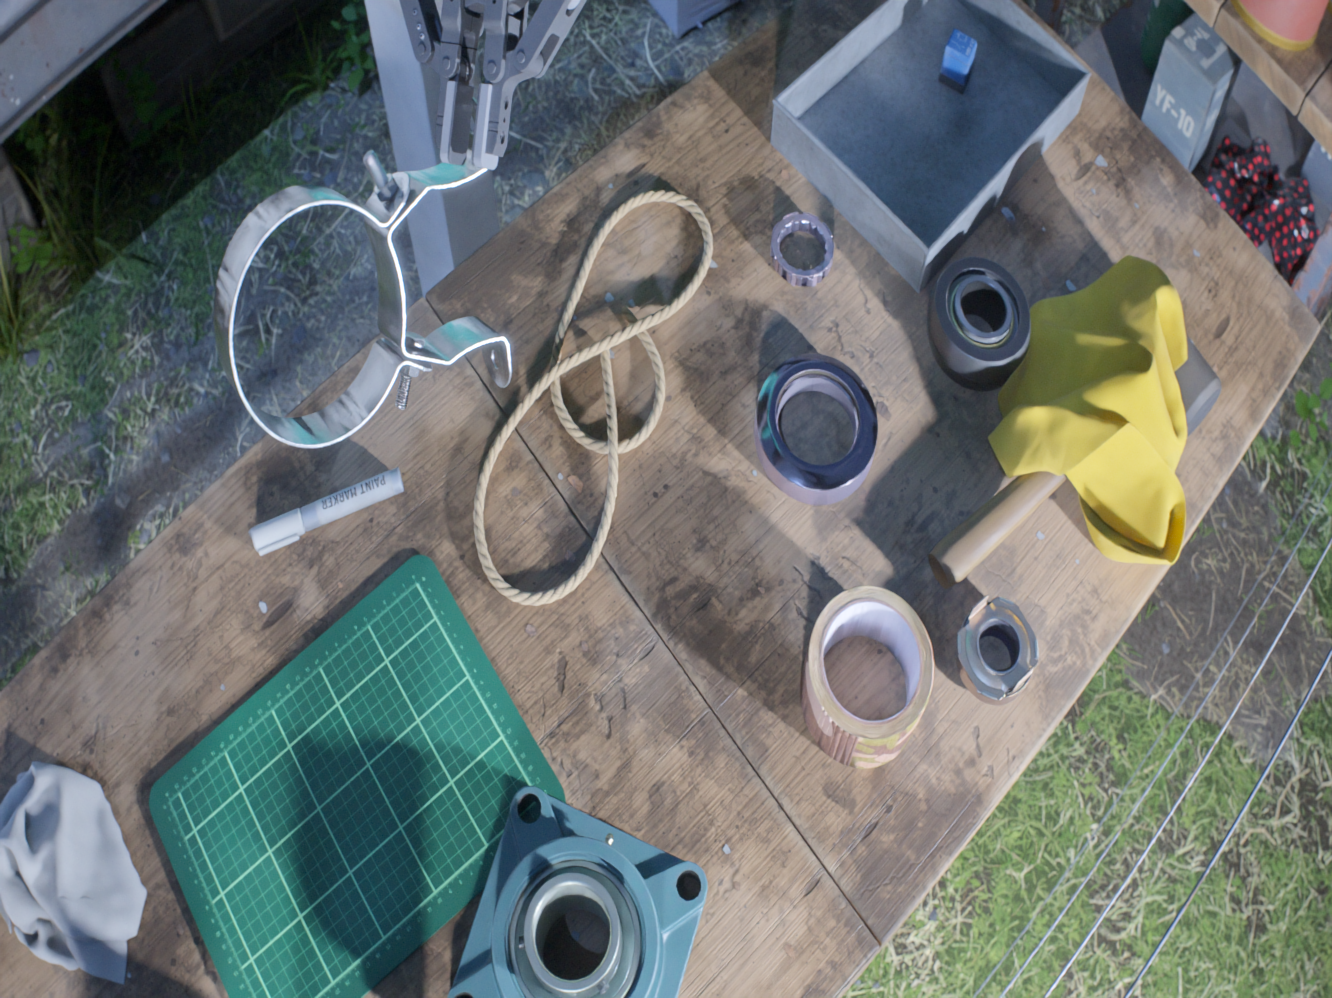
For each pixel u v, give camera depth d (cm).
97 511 192.9
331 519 95.4
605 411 100.6
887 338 103.9
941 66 117.5
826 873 85.2
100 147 206.7
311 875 84.1
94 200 211.9
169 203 221.0
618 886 80.6
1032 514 97.0
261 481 97.8
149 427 199.8
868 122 113.9
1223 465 99.1
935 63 117.6
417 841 85.4
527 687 90.8
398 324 66.0
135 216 219.9
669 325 104.2
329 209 219.3
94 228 213.9
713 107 114.7
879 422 100.4
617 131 226.6
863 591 88.7
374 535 95.8
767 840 86.1
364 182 221.8
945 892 168.6
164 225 218.7
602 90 231.1
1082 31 242.4
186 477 195.8
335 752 88.1
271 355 205.8
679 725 89.7
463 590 94.0
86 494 194.2
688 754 88.8
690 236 108.2
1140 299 97.4
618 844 84.3
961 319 99.8
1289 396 204.5
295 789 86.8
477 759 88.1
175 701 89.7
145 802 86.1
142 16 182.0
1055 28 156.1
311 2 239.7
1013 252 108.1
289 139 226.9
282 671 90.6
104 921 79.5
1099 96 117.1
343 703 89.7
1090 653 91.9
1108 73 173.1
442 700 89.9
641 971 78.1
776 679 91.2
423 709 89.6
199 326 208.6
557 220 108.9
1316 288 133.2
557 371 100.3
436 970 81.9
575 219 108.9
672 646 92.3
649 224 108.7
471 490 97.6
